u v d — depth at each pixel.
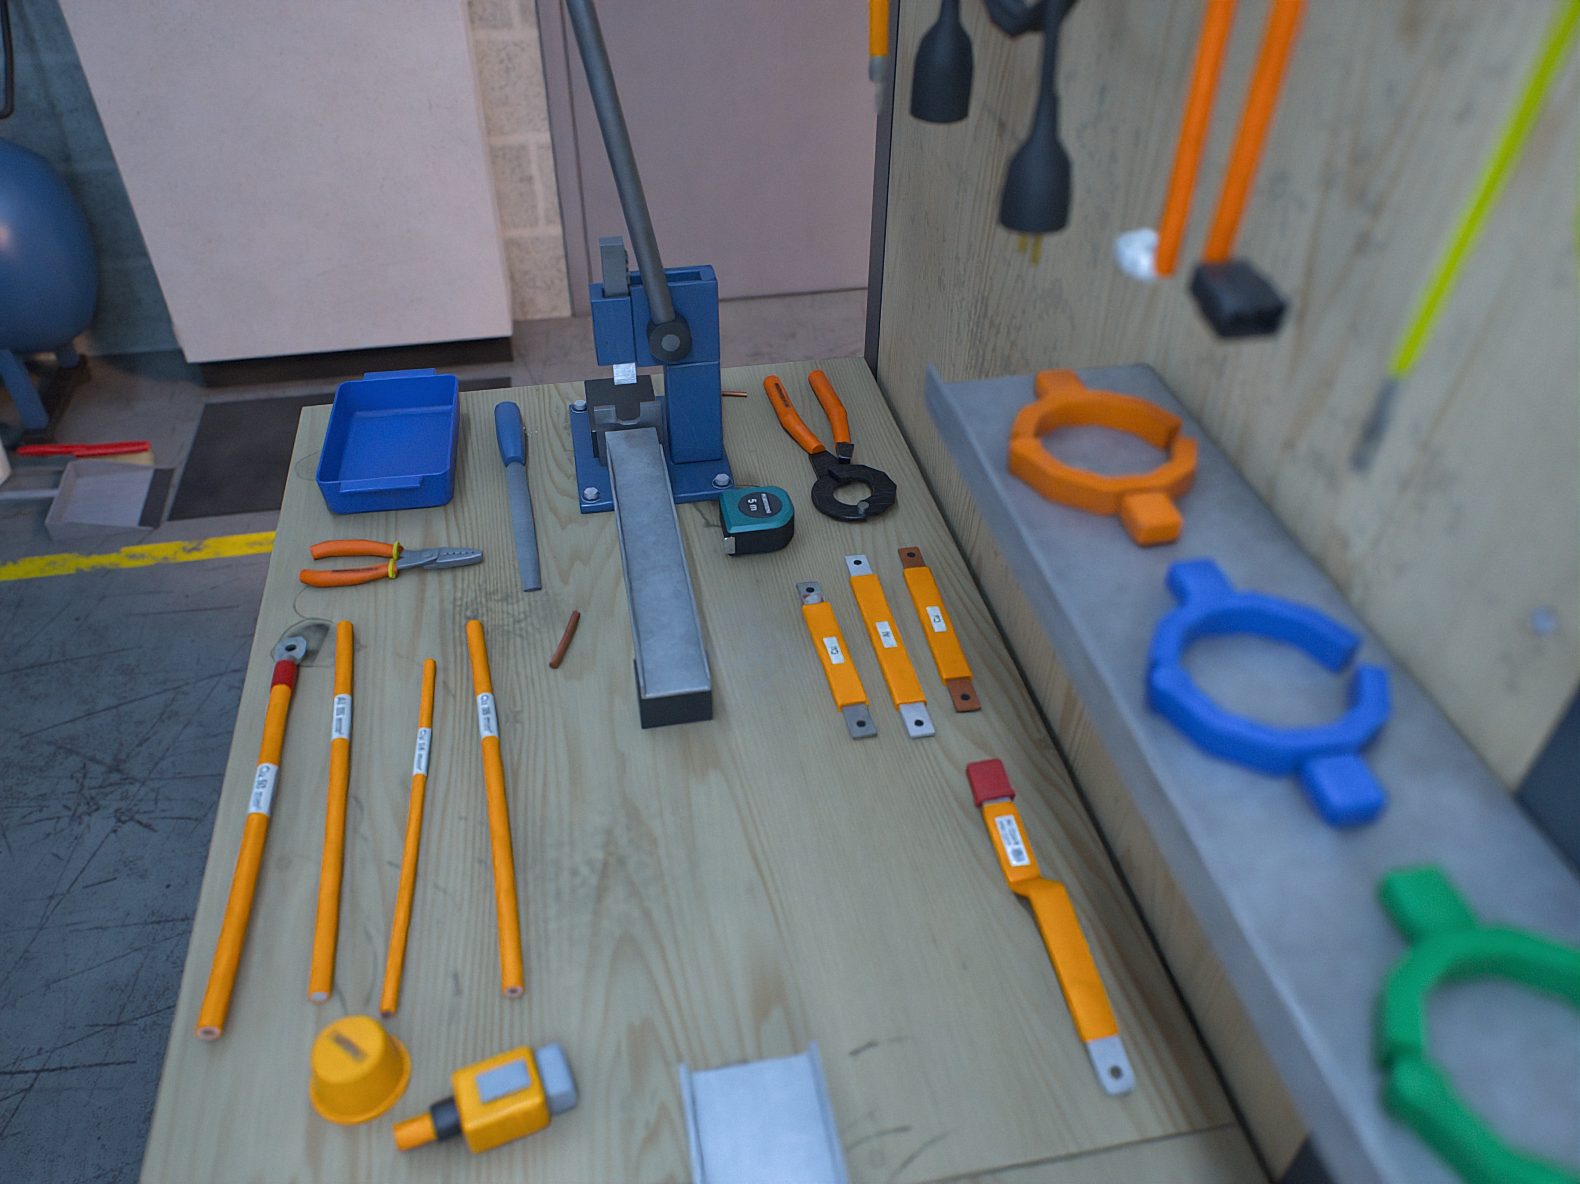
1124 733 0.508
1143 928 0.855
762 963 0.832
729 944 0.843
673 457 1.265
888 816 0.930
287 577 1.148
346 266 2.929
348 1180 0.719
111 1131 1.640
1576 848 0.462
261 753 0.954
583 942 0.844
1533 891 0.455
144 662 2.341
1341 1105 0.379
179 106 2.636
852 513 1.214
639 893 0.875
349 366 3.149
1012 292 0.980
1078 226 0.841
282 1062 0.776
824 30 3.068
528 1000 0.810
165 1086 0.763
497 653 1.068
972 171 1.039
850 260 3.489
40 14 2.726
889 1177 0.722
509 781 0.956
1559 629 0.460
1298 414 0.610
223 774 2.125
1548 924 0.444
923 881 0.884
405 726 1.001
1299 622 0.549
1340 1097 0.379
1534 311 0.453
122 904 1.918
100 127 2.897
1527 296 0.456
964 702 1.015
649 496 1.148
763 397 1.399
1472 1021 0.415
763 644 1.078
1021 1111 0.753
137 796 2.086
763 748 0.983
